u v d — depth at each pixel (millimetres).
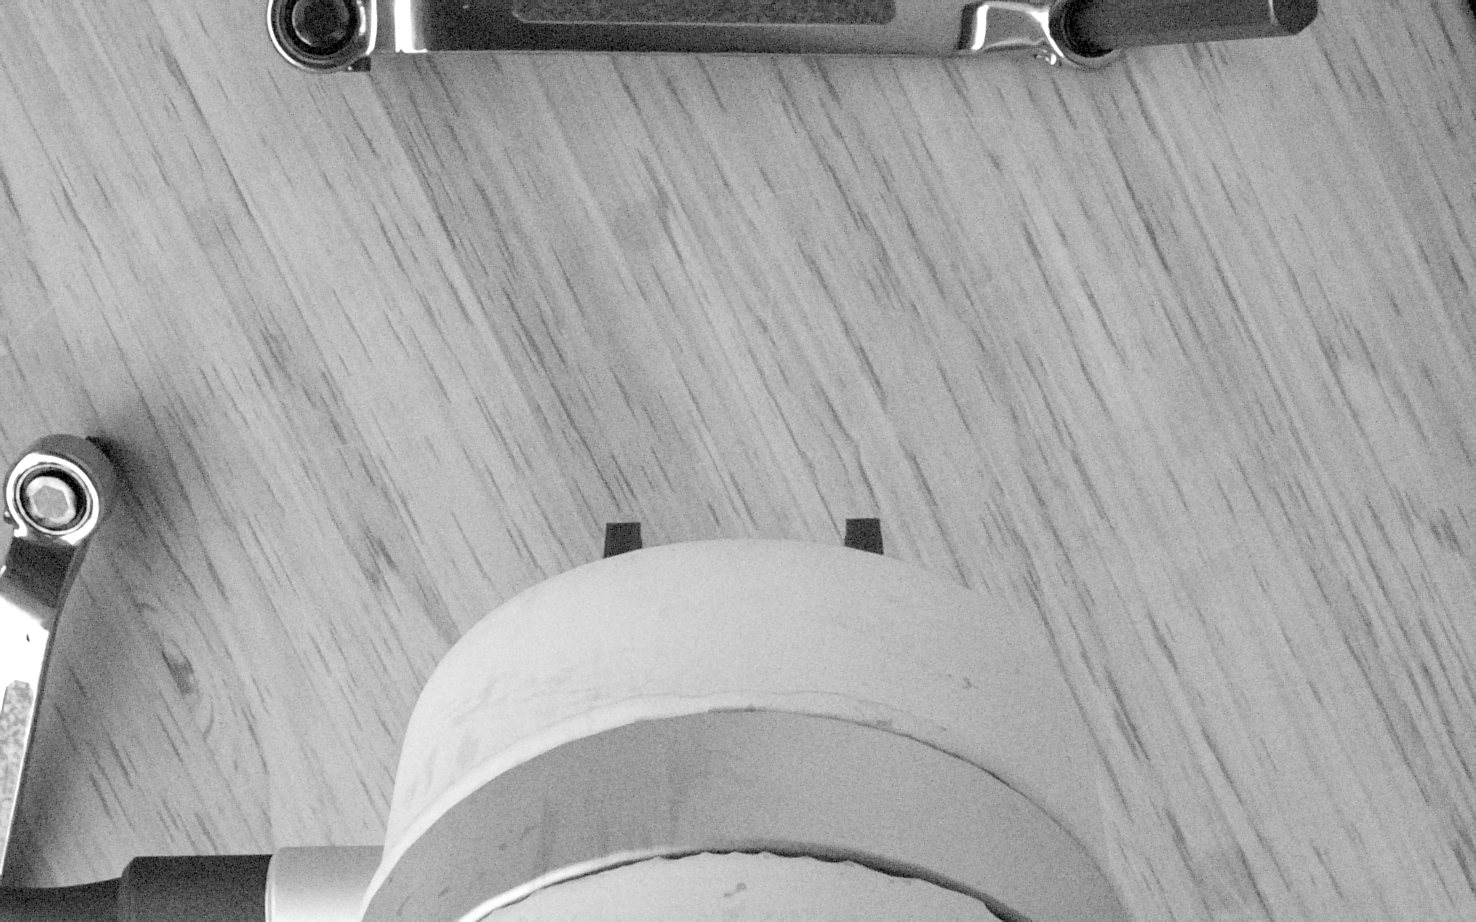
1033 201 525
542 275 531
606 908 232
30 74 531
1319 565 531
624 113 527
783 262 529
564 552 537
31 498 516
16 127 532
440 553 538
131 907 289
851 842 239
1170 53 521
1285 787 536
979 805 251
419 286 532
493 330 533
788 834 239
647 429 534
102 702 545
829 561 302
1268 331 526
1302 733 535
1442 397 526
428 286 532
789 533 535
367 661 542
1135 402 529
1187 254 525
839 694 258
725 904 230
